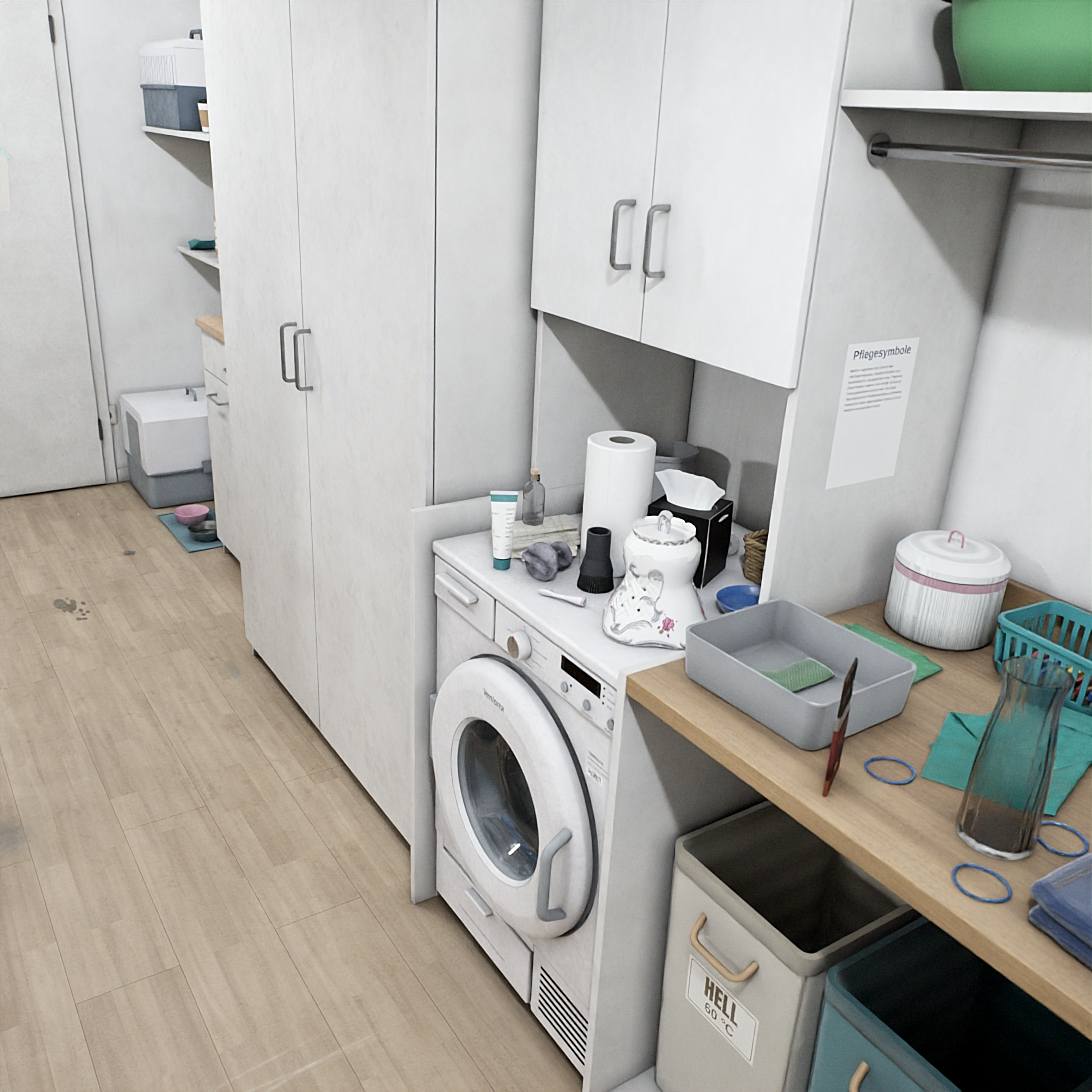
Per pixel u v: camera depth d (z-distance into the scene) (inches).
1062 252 57.02
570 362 76.85
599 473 67.87
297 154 84.86
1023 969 37.43
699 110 56.53
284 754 106.81
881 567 64.85
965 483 64.70
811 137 50.50
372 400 80.91
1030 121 57.24
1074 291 56.84
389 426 79.09
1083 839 44.03
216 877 89.45
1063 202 56.49
